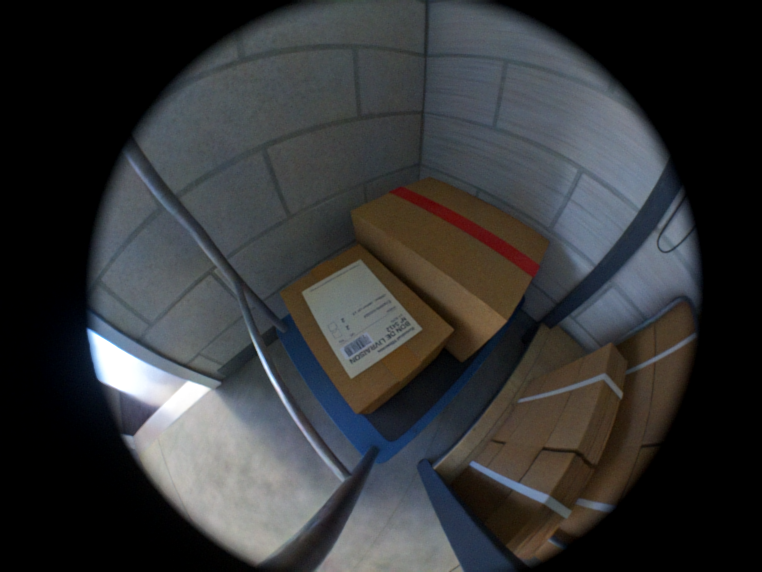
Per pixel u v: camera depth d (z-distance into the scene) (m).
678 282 0.151
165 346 0.319
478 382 0.597
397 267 0.438
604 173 0.231
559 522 0.079
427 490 0.260
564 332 0.517
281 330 0.520
